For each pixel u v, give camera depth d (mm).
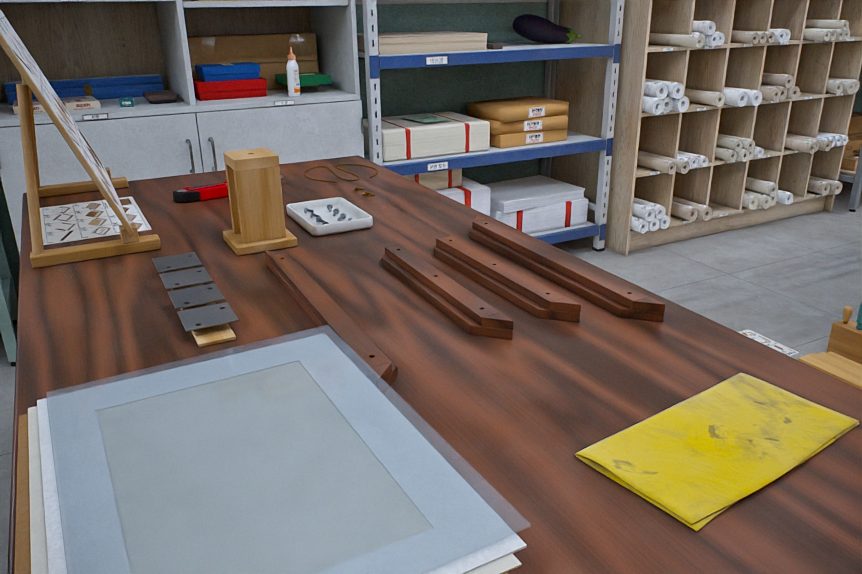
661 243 3466
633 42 3030
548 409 562
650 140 3383
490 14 3252
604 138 3190
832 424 532
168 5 2370
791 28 3435
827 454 504
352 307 752
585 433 531
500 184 3395
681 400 573
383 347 665
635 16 2993
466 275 835
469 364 632
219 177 1310
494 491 469
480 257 833
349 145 2632
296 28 2864
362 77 3066
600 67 3238
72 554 394
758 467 485
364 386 562
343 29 2585
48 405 540
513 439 524
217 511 428
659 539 426
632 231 3294
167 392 557
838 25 3400
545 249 858
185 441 497
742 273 3098
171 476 460
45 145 2171
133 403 544
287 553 395
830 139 3703
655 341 671
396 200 1149
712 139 3365
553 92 3509
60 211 1105
